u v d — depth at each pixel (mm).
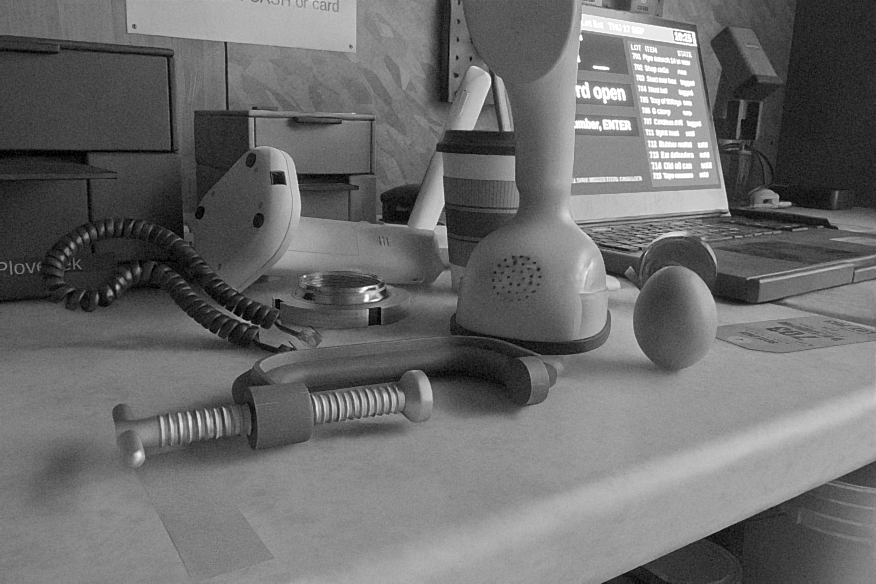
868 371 420
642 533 290
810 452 353
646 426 332
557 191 460
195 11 907
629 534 285
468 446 306
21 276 504
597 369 409
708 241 746
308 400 289
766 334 487
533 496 267
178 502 254
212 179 760
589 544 272
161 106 540
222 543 231
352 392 306
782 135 1635
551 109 432
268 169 499
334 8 1005
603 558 279
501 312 438
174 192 553
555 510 264
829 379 404
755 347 458
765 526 1221
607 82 872
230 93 951
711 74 1470
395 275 585
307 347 433
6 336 436
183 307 420
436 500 261
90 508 249
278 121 662
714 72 1474
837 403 373
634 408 353
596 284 454
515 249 449
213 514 247
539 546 257
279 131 665
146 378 374
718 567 1195
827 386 393
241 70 953
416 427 324
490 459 295
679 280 397
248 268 499
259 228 487
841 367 426
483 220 552
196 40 915
